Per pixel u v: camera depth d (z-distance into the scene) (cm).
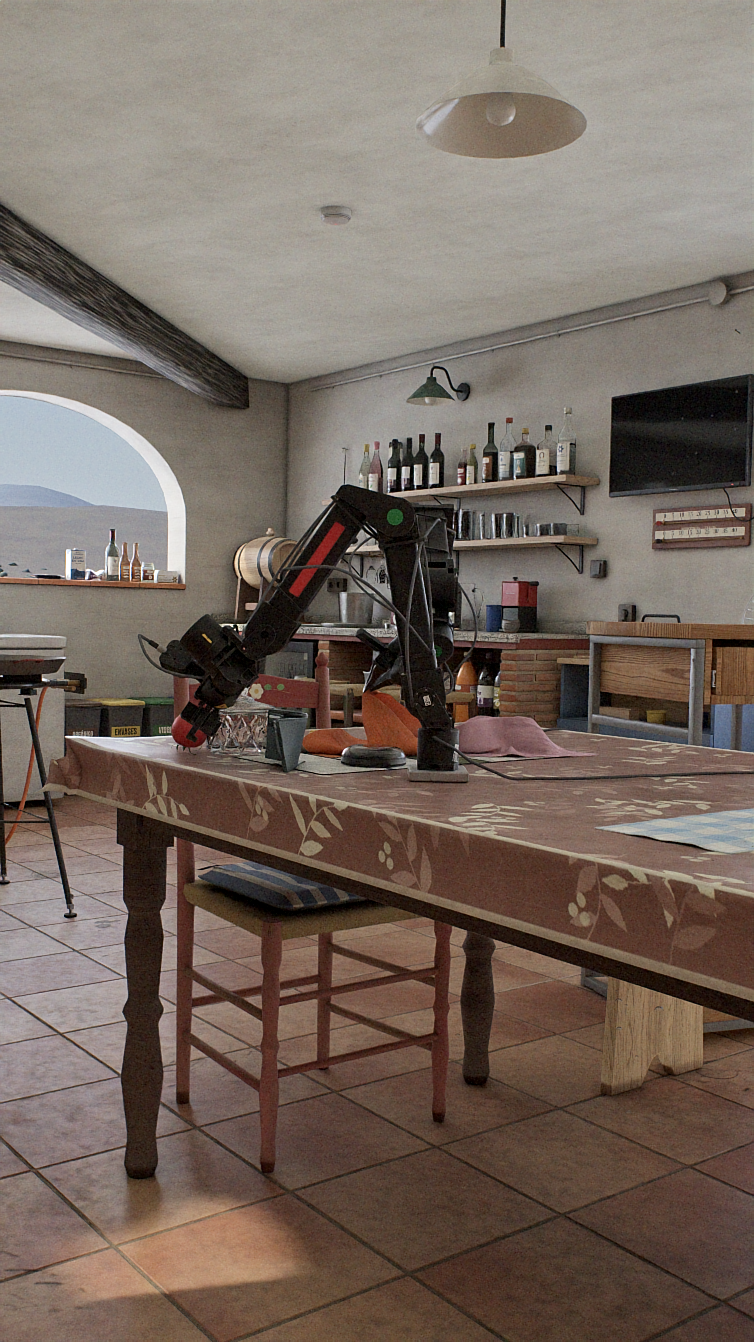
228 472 751.4
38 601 683.9
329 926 227.2
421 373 671.1
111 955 360.0
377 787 173.7
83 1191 213.7
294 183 413.1
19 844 525.9
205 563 745.0
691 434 517.7
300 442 764.0
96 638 705.4
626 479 545.9
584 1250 197.3
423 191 418.2
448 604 210.7
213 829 181.3
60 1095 255.6
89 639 702.9
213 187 418.6
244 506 759.2
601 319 568.5
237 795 174.5
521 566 611.6
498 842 131.3
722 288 511.0
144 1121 217.9
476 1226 204.3
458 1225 204.5
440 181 408.2
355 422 718.9
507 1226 204.5
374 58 319.1
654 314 544.1
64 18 301.0
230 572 755.5
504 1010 317.1
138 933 216.0
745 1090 266.3
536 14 294.1
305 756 208.9
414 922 406.2
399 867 146.8
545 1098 259.5
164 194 426.7
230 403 734.3
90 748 211.4
